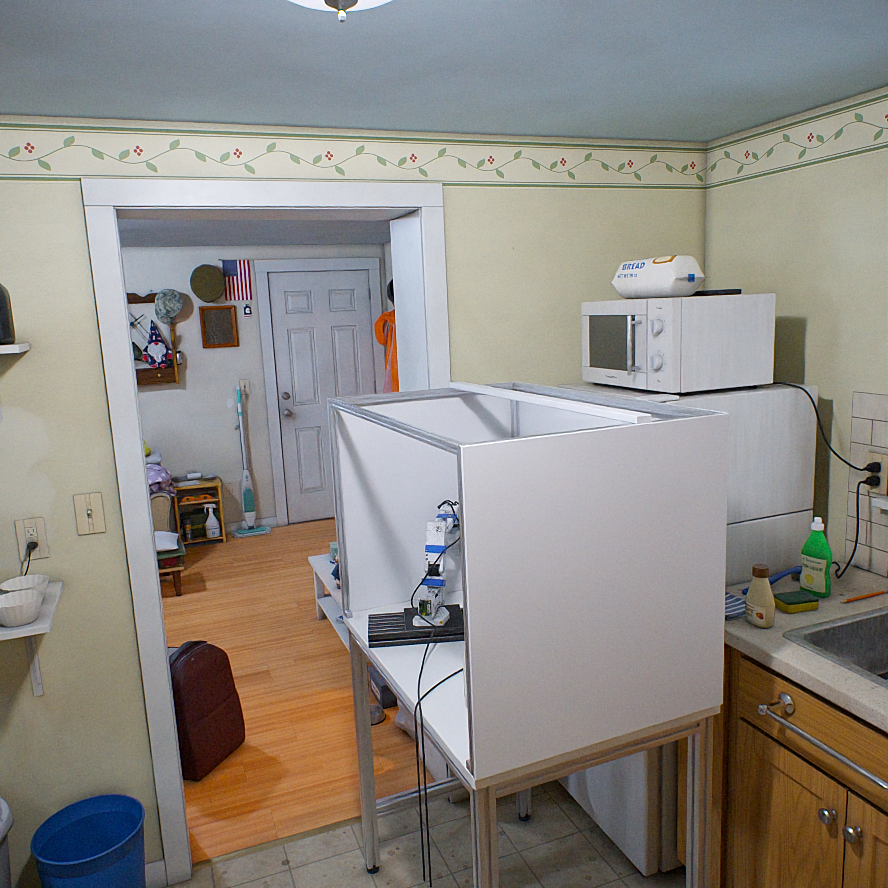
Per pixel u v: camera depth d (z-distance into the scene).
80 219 2.021
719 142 2.633
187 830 2.375
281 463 6.214
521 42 1.564
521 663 1.444
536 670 1.460
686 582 1.578
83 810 2.223
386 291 6.337
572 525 1.445
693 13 1.446
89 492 2.128
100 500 2.137
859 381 2.216
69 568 2.138
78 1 1.265
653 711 1.594
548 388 2.161
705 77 1.878
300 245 6.030
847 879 1.652
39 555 2.101
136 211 2.120
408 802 2.398
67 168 1.992
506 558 1.397
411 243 2.447
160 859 2.357
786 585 2.173
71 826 2.204
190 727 2.842
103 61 1.563
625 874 2.325
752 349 2.156
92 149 2.006
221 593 4.832
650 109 2.174
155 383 5.670
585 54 1.659
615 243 2.618
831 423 2.323
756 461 2.170
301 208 2.223
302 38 1.484
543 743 1.492
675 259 2.170
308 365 6.194
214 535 5.869
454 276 2.424
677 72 1.825
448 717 1.668
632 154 2.591
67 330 2.048
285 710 3.374
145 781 2.304
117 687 2.233
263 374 6.073
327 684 3.592
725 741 1.994
